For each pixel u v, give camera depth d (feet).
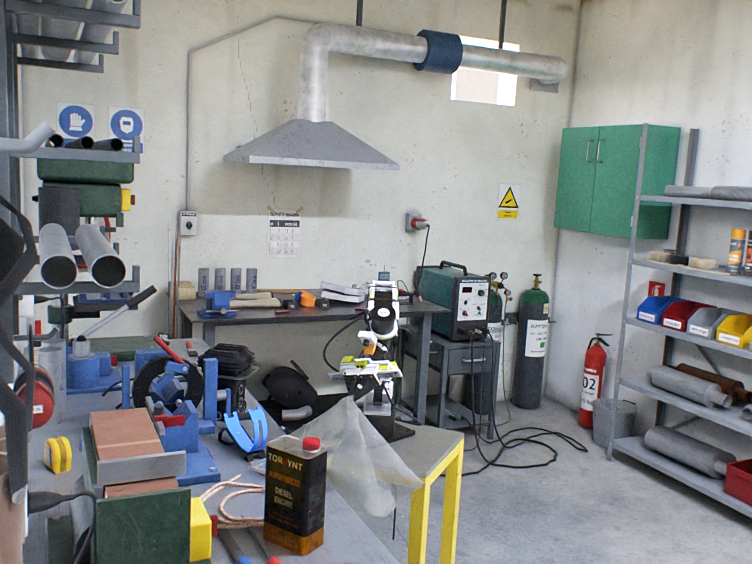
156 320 13.139
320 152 11.806
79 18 3.981
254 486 5.131
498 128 15.675
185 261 13.194
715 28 12.900
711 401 11.916
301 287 14.273
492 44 15.660
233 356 6.321
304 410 12.840
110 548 3.173
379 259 14.928
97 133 12.197
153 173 12.698
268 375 13.623
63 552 3.998
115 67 12.152
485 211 15.879
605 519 11.237
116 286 4.298
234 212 13.442
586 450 13.944
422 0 14.400
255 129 13.359
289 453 4.239
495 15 15.183
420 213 15.174
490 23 15.162
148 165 12.639
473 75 20.079
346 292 12.527
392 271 15.108
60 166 7.635
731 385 12.079
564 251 16.719
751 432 10.891
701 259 11.994
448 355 13.648
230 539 4.353
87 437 4.069
